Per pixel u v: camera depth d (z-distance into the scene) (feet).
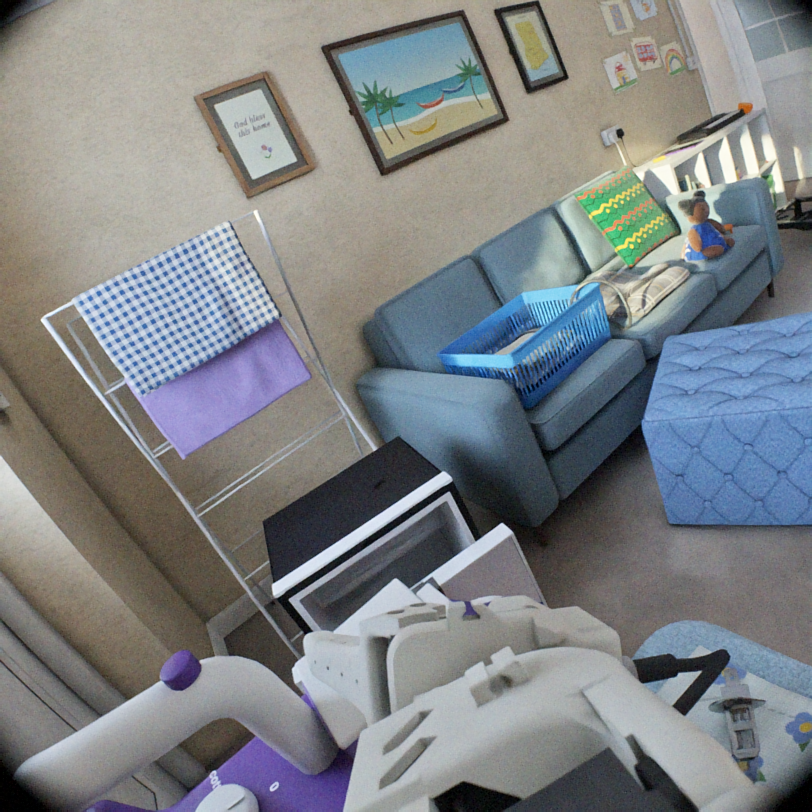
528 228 6.980
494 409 4.215
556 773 0.264
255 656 5.460
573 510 5.315
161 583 5.297
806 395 3.298
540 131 7.925
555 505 4.738
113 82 4.819
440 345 6.201
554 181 8.181
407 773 0.282
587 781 0.206
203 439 4.412
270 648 5.480
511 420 4.316
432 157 6.934
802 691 0.596
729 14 10.782
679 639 0.769
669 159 8.260
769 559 3.681
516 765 0.268
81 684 3.564
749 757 0.535
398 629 0.446
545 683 0.310
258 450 6.089
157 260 3.859
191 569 5.798
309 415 6.384
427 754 0.293
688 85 10.062
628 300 5.550
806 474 3.492
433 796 0.264
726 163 9.018
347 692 0.511
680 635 0.774
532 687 0.311
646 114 9.335
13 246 4.545
